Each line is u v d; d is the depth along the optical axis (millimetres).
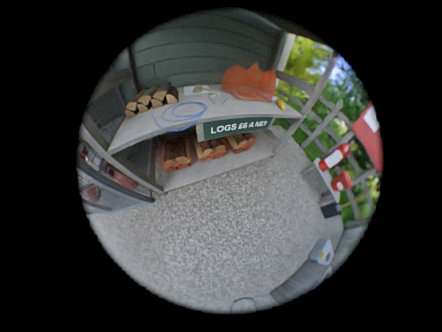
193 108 355
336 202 580
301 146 1477
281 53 498
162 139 937
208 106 379
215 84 688
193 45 319
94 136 92
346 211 755
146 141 789
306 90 476
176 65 409
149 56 231
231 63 559
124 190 329
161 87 326
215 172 851
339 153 548
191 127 1022
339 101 553
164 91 299
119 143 195
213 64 524
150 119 286
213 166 883
